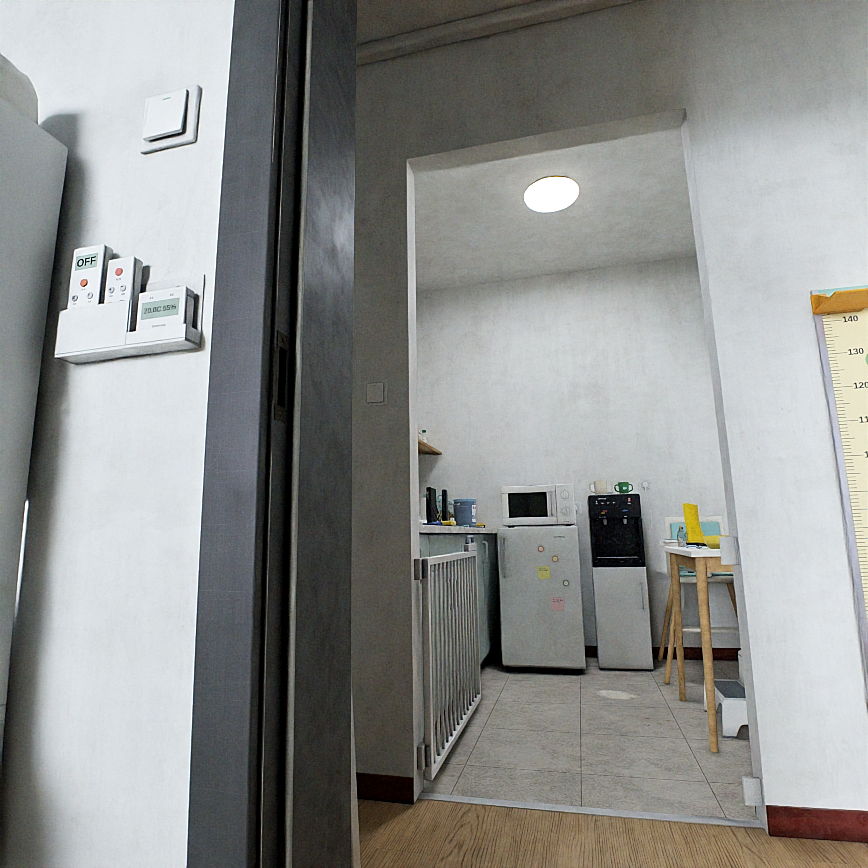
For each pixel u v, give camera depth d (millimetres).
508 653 3229
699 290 3823
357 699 1756
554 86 1951
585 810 1582
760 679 1488
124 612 618
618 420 3813
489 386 4087
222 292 638
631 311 3918
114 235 720
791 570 1514
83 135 769
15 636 651
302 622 625
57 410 694
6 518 637
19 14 859
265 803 549
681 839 1416
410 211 2060
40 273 700
